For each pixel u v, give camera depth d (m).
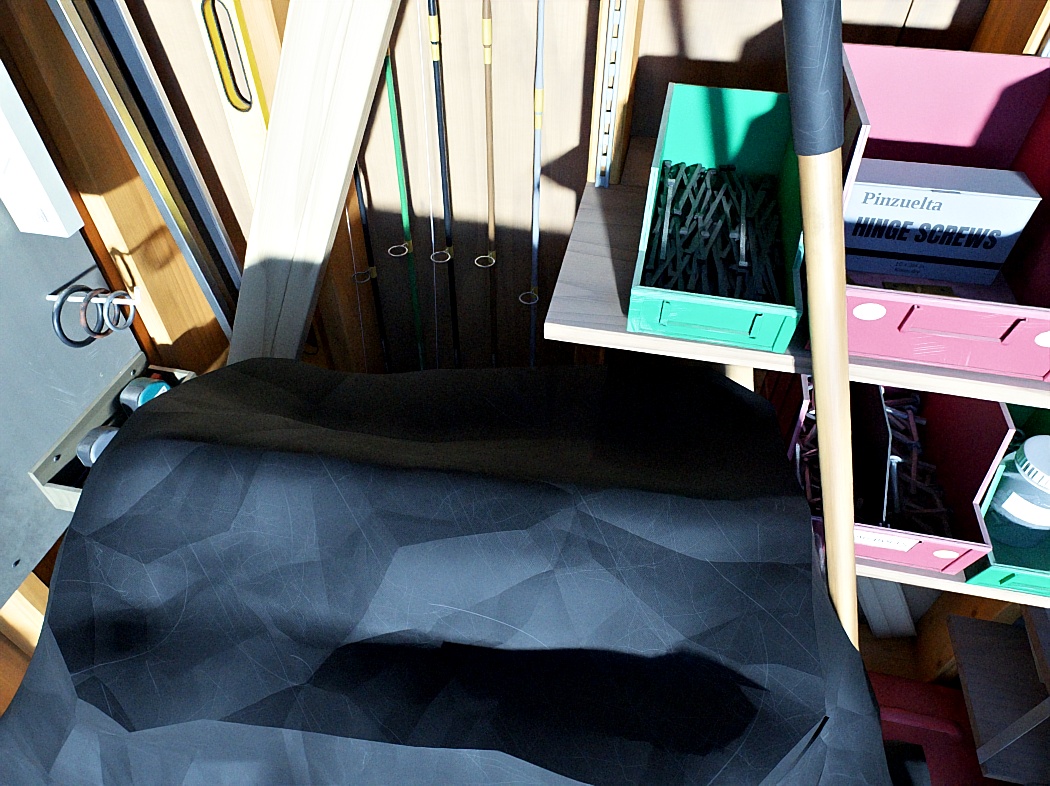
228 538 0.618
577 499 0.596
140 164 0.966
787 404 0.822
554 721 0.534
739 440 0.685
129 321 0.985
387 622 0.594
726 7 0.800
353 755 0.547
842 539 0.645
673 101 0.735
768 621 0.544
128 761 0.648
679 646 0.567
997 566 0.730
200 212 1.093
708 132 0.749
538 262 1.101
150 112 0.985
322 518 0.606
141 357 1.168
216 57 0.938
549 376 0.789
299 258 0.936
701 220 0.691
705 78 0.858
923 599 1.507
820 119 0.431
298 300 0.984
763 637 0.540
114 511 0.622
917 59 0.660
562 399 0.769
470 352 1.270
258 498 0.613
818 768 0.608
